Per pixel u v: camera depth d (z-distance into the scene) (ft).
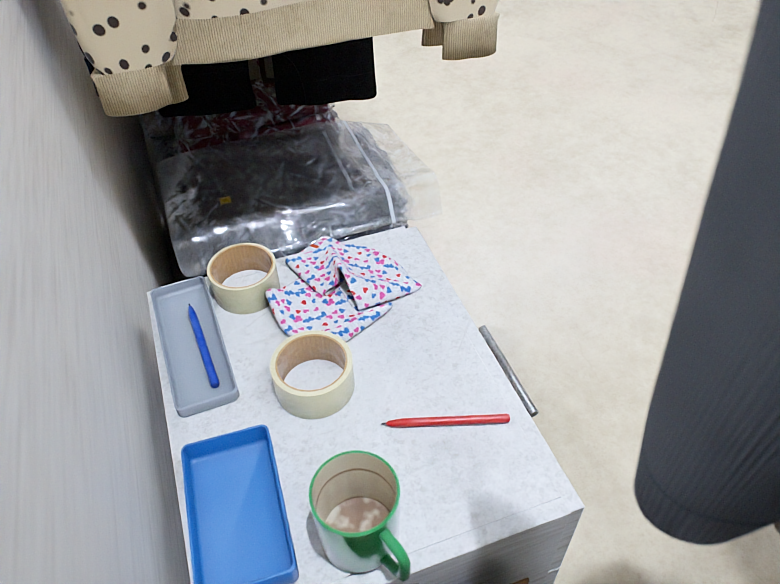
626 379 4.909
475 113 7.414
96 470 1.724
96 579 1.489
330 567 2.062
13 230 1.588
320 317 2.730
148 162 6.733
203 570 2.054
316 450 2.341
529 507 2.181
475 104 7.541
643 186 6.457
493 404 2.456
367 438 2.370
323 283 2.816
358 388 2.518
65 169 2.413
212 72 4.080
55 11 3.285
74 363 1.797
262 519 2.163
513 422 2.402
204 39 2.618
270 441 2.259
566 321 5.305
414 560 2.071
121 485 1.942
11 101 1.918
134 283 3.341
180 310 2.799
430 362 2.595
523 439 2.353
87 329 2.055
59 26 3.274
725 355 0.839
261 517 2.168
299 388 2.524
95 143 3.360
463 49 3.068
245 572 2.049
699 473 1.022
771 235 0.712
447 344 2.654
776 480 0.939
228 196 4.191
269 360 2.619
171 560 2.368
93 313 2.203
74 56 3.502
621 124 7.195
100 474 1.752
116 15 2.437
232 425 2.419
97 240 2.650
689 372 0.941
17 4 2.405
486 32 3.041
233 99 4.238
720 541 1.222
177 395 2.499
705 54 8.184
